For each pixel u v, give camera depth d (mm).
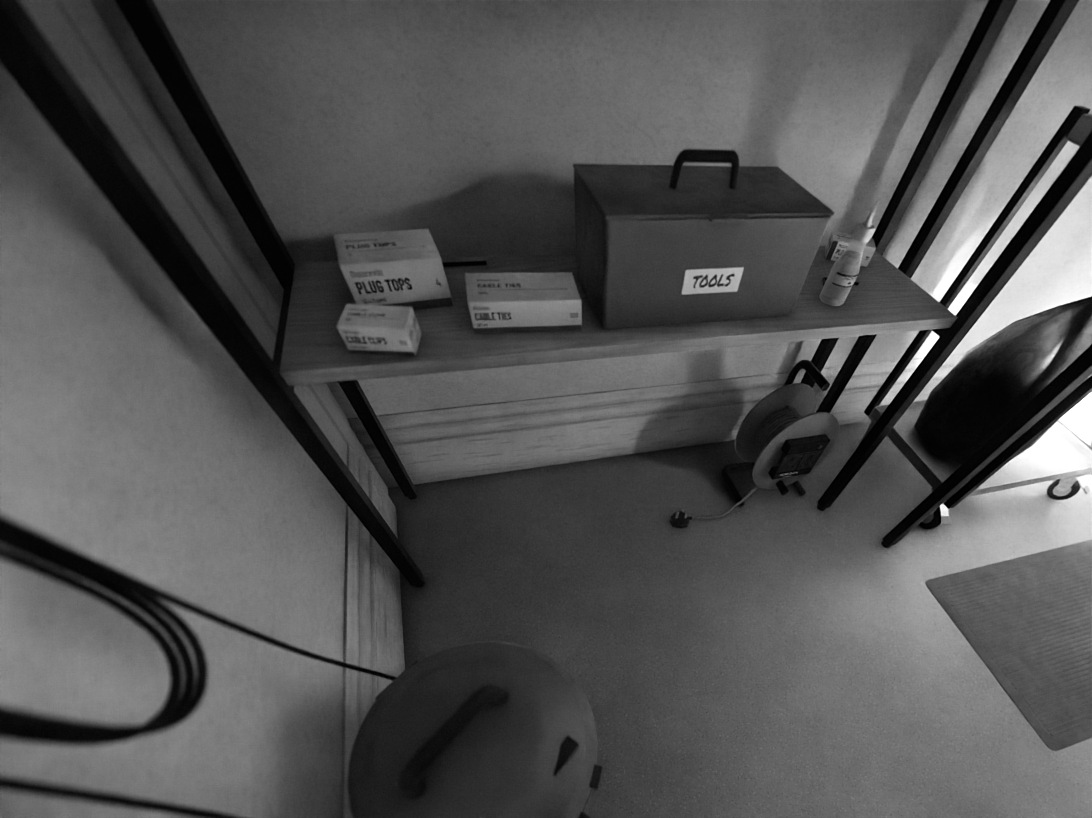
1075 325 848
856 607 1010
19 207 314
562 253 749
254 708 433
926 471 1088
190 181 537
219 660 402
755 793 782
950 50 659
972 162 744
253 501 511
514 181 649
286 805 446
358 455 881
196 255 396
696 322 637
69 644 280
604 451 1173
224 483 467
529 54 546
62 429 308
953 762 842
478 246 706
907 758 838
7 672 245
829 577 1049
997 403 957
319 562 636
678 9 549
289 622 526
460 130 587
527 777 441
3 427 271
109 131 324
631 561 1022
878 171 777
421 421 943
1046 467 1161
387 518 957
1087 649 1000
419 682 482
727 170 601
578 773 485
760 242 560
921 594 1046
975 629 1001
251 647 449
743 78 621
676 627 942
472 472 1106
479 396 942
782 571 1046
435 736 399
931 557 1110
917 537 1142
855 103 682
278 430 608
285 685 490
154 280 434
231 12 464
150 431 385
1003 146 799
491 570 976
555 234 722
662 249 535
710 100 632
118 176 331
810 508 1163
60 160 358
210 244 548
